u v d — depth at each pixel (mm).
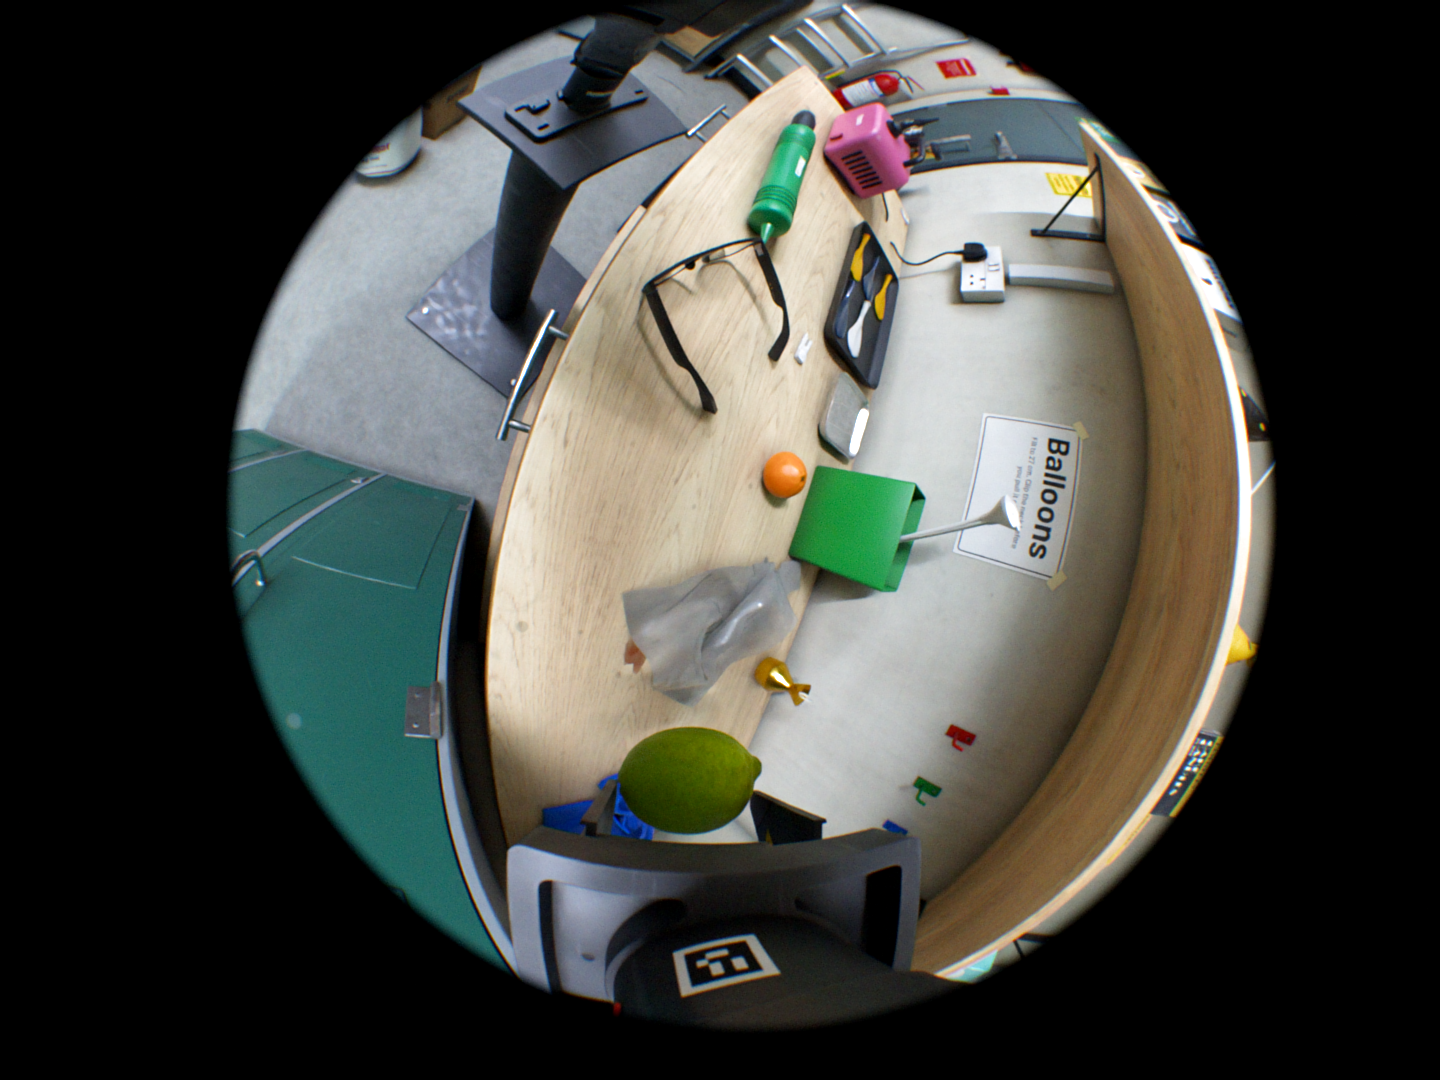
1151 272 116
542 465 220
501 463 835
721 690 452
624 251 211
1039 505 348
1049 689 278
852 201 401
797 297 369
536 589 235
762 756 546
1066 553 310
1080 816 104
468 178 393
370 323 390
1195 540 104
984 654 358
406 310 470
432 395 621
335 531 207
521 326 751
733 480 370
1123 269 199
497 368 740
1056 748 238
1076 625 278
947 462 458
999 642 348
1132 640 184
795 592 529
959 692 365
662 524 315
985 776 291
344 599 147
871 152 284
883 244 500
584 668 281
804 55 490
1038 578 332
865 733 436
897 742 398
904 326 551
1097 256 256
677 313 266
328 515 218
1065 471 326
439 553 356
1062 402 336
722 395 329
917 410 508
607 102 142
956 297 478
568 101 117
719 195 247
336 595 141
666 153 808
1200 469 101
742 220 278
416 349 540
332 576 153
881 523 393
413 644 179
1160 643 125
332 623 114
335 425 390
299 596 92
